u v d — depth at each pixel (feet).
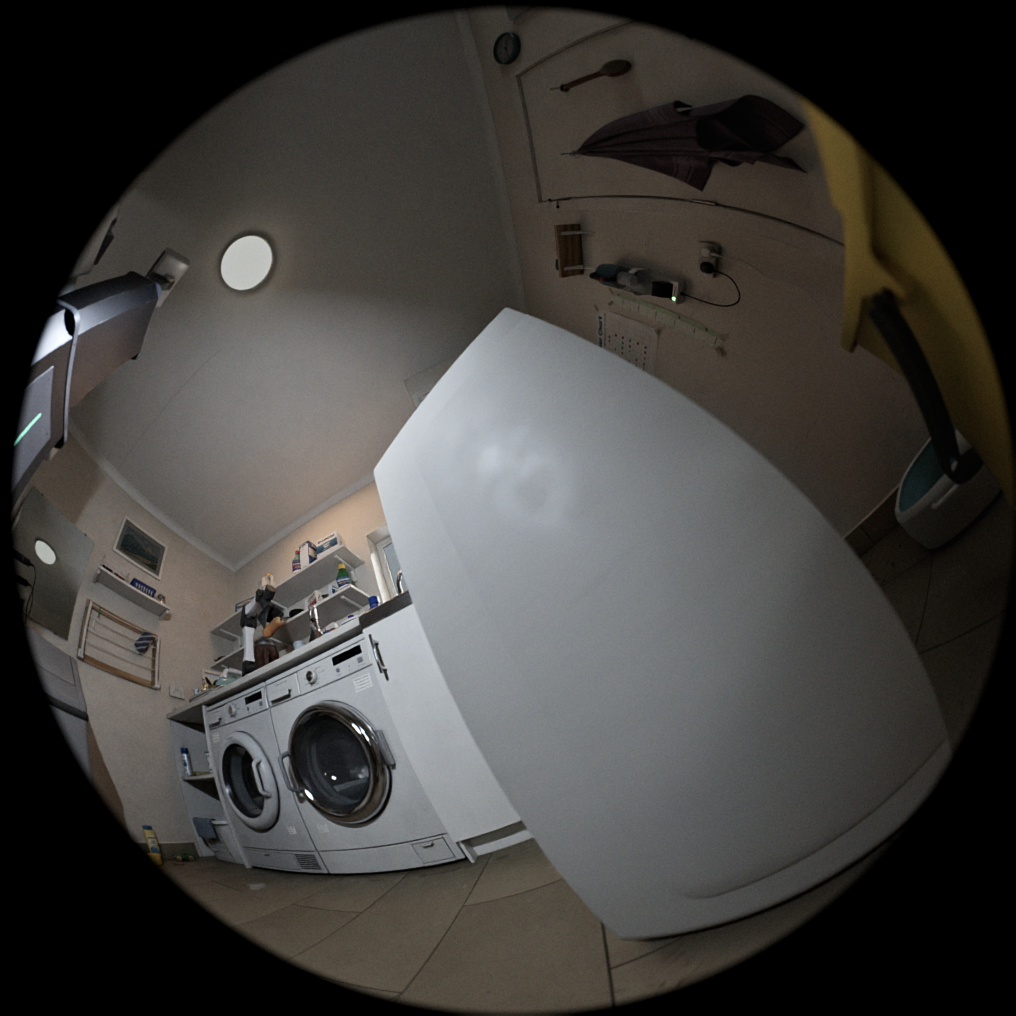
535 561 0.846
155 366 2.310
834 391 1.553
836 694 0.298
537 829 0.580
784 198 0.809
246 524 5.929
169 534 4.133
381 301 4.488
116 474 2.498
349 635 2.957
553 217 3.350
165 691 2.281
